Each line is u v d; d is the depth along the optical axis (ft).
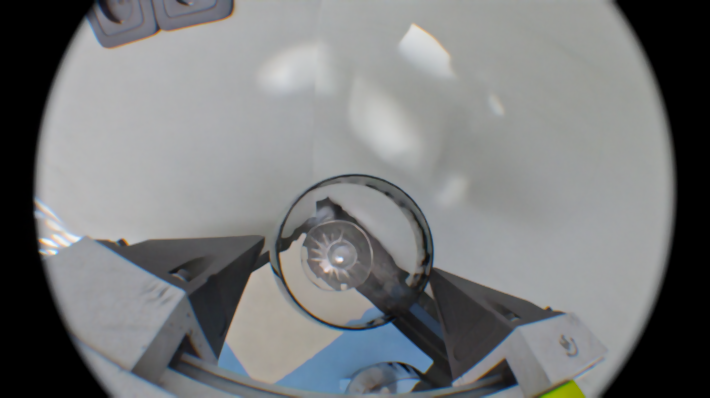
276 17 0.501
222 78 0.608
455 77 0.373
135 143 0.650
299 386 0.660
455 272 0.636
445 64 0.373
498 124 0.353
